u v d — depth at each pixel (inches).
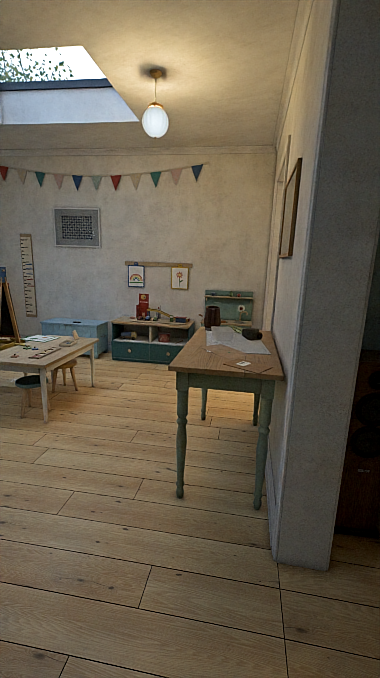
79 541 62.80
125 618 49.79
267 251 168.03
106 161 171.56
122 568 57.65
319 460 54.33
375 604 53.29
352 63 42.29
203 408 111.14
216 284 175.76
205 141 153.67
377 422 61.03
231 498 75.51
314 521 56.83
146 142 157.72
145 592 53.70
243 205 165.25
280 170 118.77
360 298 48.00
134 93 112.32
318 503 55.99
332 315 49.13
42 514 69.06
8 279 195.00
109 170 172.27
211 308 99.36
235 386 66.59
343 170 44.92
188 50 88.83
